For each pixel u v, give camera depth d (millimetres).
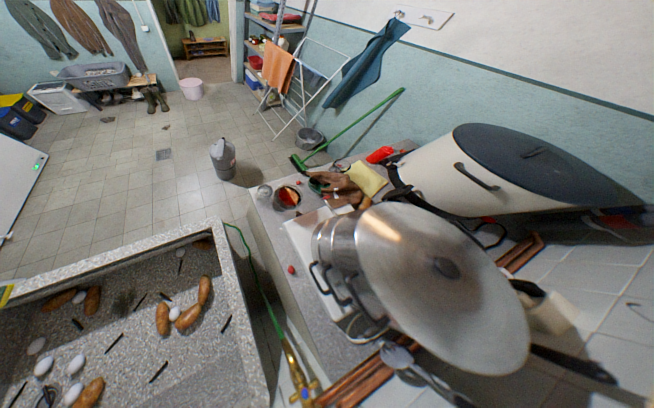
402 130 1177
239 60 2811
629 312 356
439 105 959
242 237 1328
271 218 731
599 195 471
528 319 395
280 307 980
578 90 603
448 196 663
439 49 894
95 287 757
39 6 1615
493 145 586
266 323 868
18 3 1506
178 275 823
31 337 670
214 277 824
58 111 2239
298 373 381
